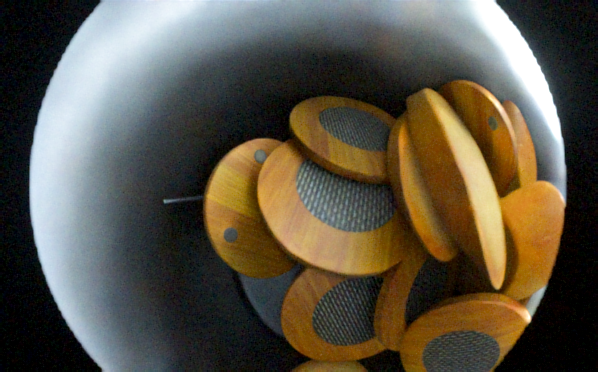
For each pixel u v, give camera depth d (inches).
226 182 3.98
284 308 3.68
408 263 3.35
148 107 2.36
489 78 2.50
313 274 3.81
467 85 2.62
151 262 2.57
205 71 3.14
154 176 2.93
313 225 3.16
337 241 2.97
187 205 4.03
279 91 5.17
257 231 4.48
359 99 6.26
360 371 2.81
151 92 2.28
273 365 3.44
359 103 5.83
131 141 2.22
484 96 2.19
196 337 2.57
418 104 2.86
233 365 2.63
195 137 3.85
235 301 4.95
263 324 5.14
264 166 4.02
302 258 2.78
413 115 2.94
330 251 2.86
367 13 3.21
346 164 3.63
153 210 2.92
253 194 4.48
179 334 2.23
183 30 2.05
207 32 2.48
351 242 2.96
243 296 5.48
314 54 4.48
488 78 2.53
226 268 5.42
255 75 4.24
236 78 3.92
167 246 3.18
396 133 3.20
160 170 3.08
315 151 3.82
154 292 2.32
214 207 3.73
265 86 4.73
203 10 2.00
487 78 2.57
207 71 3.18
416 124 2.66
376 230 3.10
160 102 2.58
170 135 3.13
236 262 3.97
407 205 1.98
